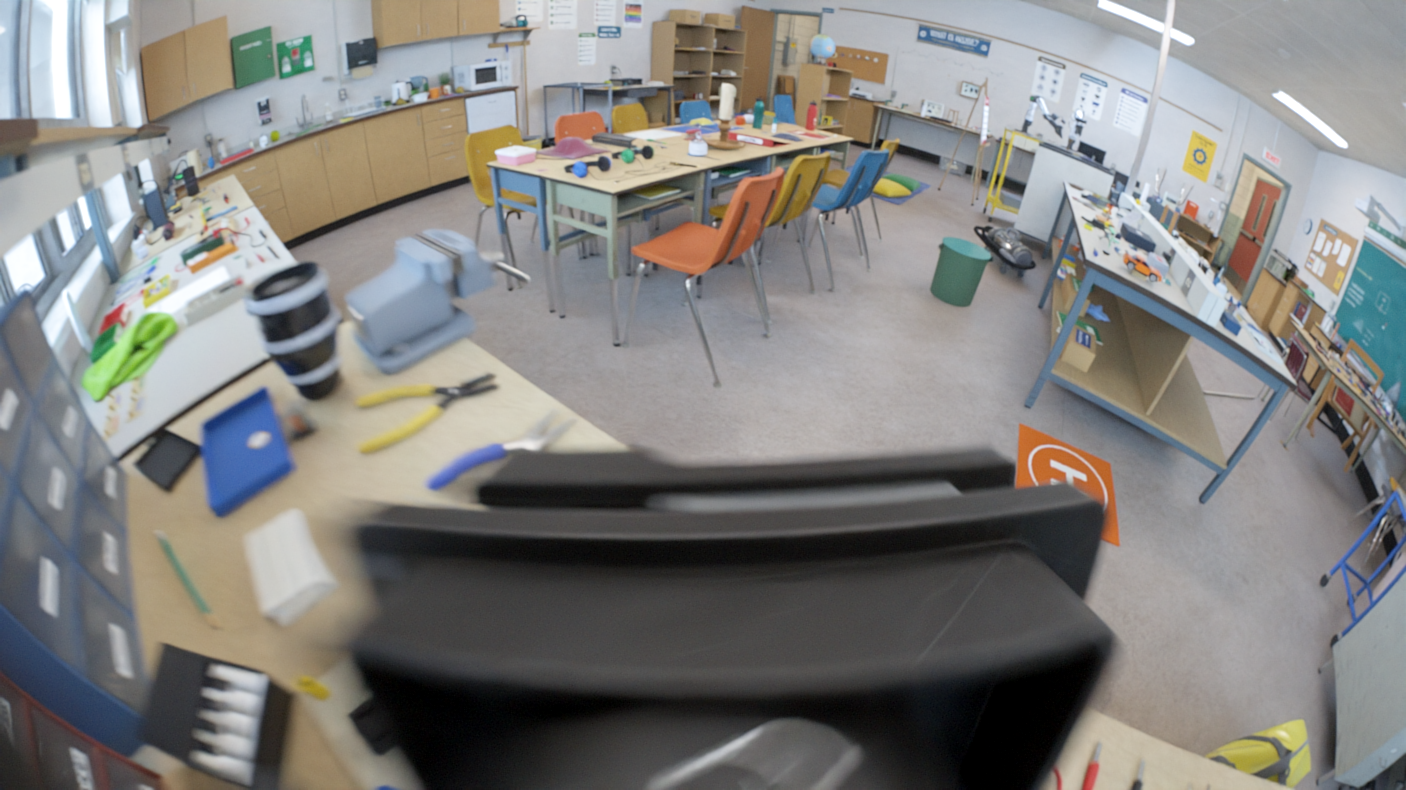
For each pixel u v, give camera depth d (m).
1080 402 2.015
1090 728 0.215
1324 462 1.637
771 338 2.244
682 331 2.244
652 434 1.710
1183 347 1.368
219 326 0.541
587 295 2.471
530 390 0.470
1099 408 1.987
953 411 1.903
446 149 3.791
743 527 0.052
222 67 1.937
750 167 2.518
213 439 0.365
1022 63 5.054
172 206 1.361
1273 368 1.031
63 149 0.216
